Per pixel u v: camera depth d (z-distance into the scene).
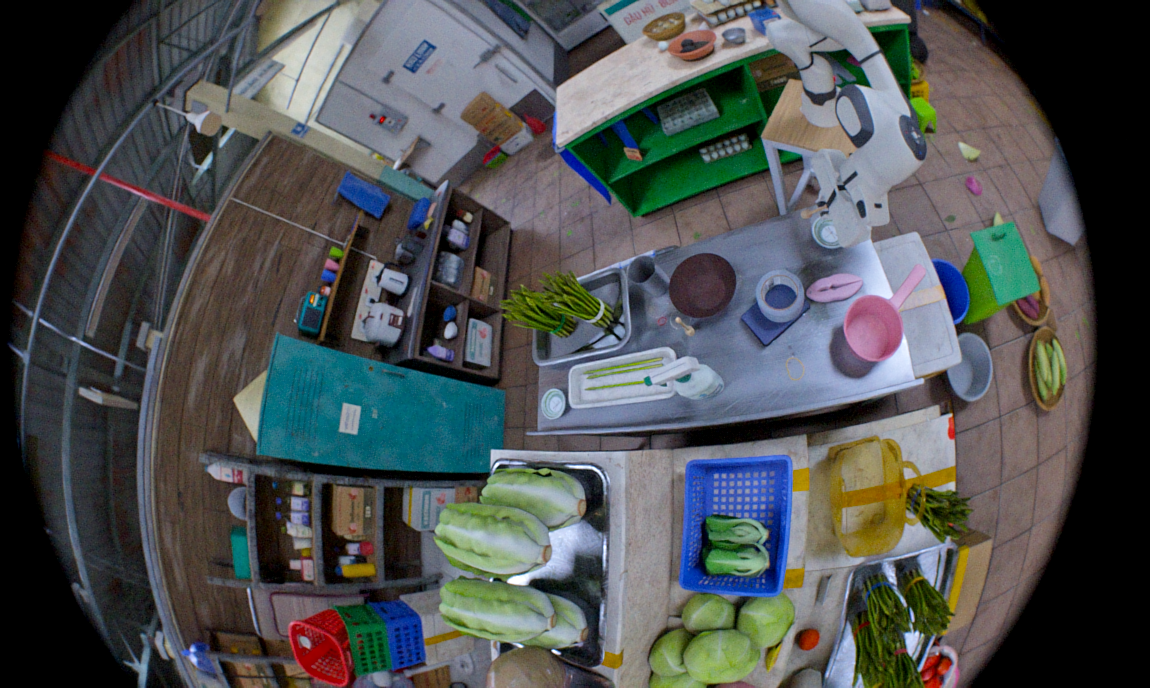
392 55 2.162
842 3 0.162
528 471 0.680
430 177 4.048
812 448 0.737
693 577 0.656
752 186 1.478
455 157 3.741
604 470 0.624
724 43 0.840
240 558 0.859
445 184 2.281
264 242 1.513
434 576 1.658
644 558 0.652
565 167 2.650
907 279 0.380
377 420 1.561
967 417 0.526
